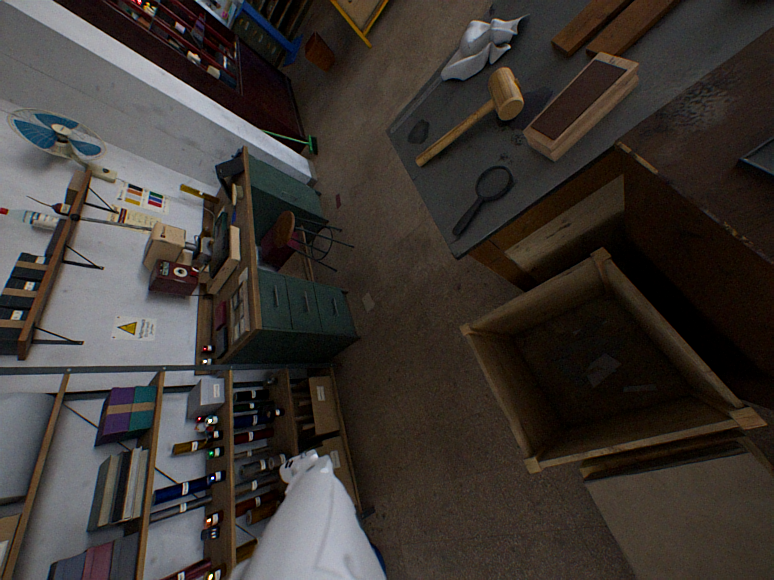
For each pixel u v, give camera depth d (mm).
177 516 1369
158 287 1707
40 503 1121
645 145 390
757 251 306
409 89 2318
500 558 1236
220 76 2866
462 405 1488
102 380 1446
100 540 1173
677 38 468
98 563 961
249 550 1351
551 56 612
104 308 1619
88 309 1565
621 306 1085
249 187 2086
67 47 1743
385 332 1964
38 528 1087
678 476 783
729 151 334
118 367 1240
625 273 1140
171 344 1761
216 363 1762
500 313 917
